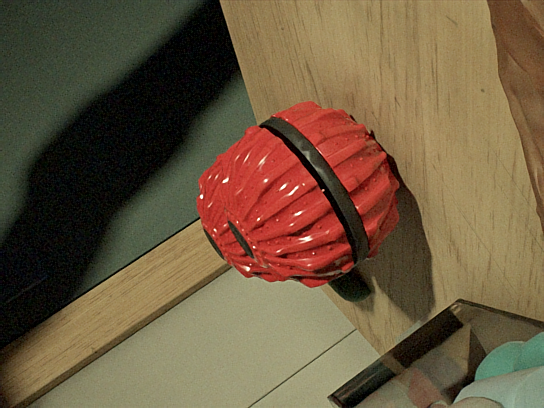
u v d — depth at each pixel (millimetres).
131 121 813
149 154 781
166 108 815
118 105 830
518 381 133
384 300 473
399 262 408
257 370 623
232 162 325
